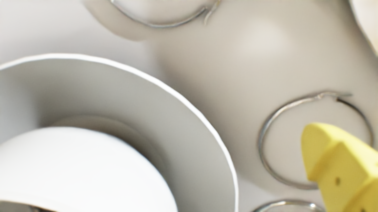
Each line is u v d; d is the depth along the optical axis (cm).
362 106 15.9
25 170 11.4
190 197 17.7
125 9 15.0
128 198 12.1
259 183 18.3
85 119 17.0
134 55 15.9
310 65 15.3
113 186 12.1
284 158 17.5
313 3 14.2
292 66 15.4
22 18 15.6
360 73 15.2
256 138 17.1
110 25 15.4
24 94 15.8
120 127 17.0
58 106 16.4
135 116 16.1
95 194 11.3
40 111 16.5
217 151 15.6
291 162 17.5
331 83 15.6
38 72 14.9
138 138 17.2
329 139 7.1
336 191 7.0
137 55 15.9
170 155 17.0
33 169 11.5
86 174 11.9
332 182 7.1
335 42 14.8
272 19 14.6
